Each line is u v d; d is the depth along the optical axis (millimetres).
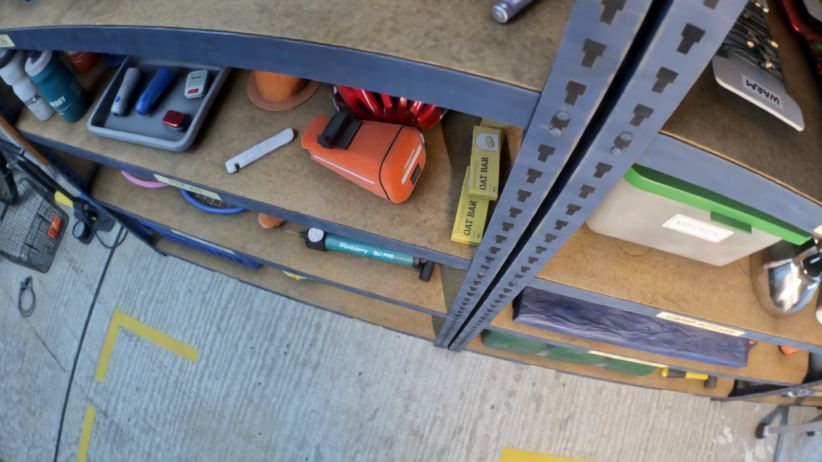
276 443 1317
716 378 1225
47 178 835
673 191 429
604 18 208
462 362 1426
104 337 1430
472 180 630
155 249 1490
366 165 590
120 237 1587
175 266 1545
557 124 304
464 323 1083
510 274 615
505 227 483
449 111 710
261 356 1429
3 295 1468
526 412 1357
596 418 1338
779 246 544
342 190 658
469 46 300
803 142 279
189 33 319
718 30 180
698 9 175
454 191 657
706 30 184
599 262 615
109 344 1419
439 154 680
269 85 689
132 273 1531
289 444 1317
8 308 1446
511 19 312
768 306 561
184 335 1448
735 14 165
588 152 321
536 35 306
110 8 337
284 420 1348
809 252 469
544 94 281
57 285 1501
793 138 280
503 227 484
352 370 1417
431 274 1003
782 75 283
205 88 716
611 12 203
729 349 871
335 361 1427
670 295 593
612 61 234
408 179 618
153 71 755
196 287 1516
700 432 1283
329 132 603
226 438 1315
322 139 585
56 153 931
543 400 1371
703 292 593
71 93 670
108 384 1360
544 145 331
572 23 220
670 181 429
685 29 190
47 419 1274
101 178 1102
